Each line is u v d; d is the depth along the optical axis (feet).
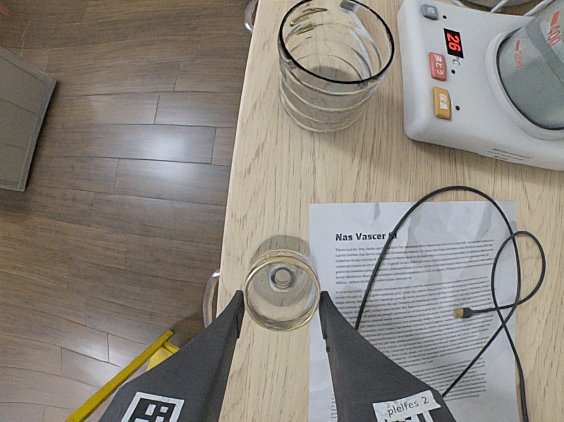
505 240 0.814
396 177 0.855
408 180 0.854
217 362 0.350
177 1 3.919
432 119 0.720
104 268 3.601
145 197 3.666
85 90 3.827
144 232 3.628
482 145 0.746
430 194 0.837
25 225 3.679
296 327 0.470
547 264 0.818
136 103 3.776
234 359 0.822
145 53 3.844
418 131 0.767
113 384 1.945
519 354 0.795
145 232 3.628
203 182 3.662
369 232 0.843
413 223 0.842
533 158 0.737
